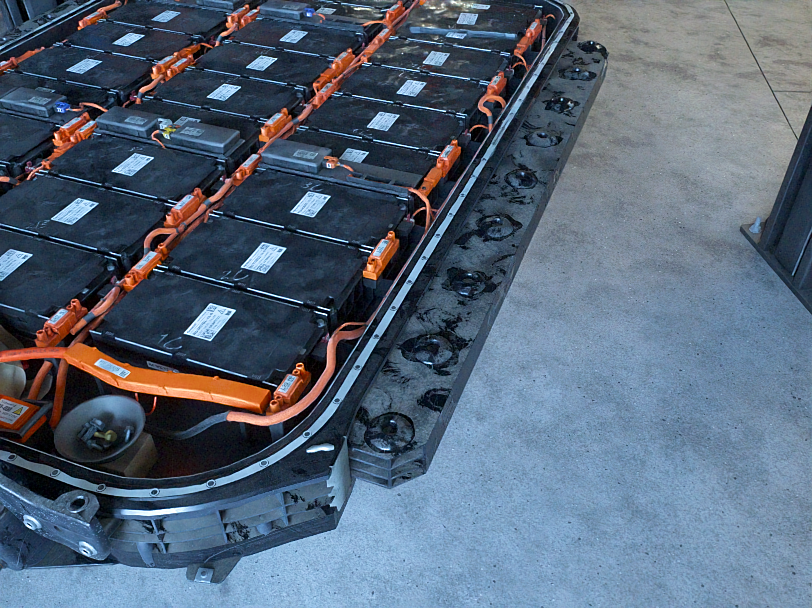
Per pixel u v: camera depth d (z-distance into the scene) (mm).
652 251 2806
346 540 1927
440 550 1902
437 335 1246
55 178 1580
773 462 2092
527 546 1908
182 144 1660
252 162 1604
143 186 1554
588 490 2029
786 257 2660
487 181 1566
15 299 1292
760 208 3002
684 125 3512
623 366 2369
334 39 2106
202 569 1047
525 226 1478
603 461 2099
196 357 1182
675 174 3200
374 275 1347
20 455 1039
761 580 1836
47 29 2168
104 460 1073
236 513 1025
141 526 1013
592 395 2281
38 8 3146
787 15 4461
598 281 2681
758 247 2784
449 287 1342
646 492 2023
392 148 1657
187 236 1422
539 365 2377
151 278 1344
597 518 1965
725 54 4081
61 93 1873
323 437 1061
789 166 2564
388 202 1499
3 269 1354
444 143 1670
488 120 1780
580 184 3154
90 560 1067
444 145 1693
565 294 2631
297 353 1186
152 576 1863
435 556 1890
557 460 2103
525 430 2184
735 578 1840
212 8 2275
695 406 2244
